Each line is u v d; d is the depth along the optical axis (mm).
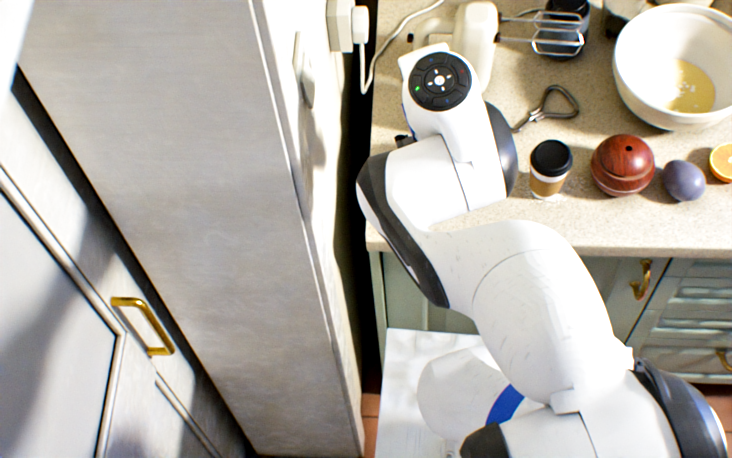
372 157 1057
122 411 1366
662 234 1499
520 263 800
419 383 1100
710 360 2014
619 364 765
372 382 2381
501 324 776
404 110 1127
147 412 1488
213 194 1149
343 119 1746
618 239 1503
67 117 1019
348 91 1838
